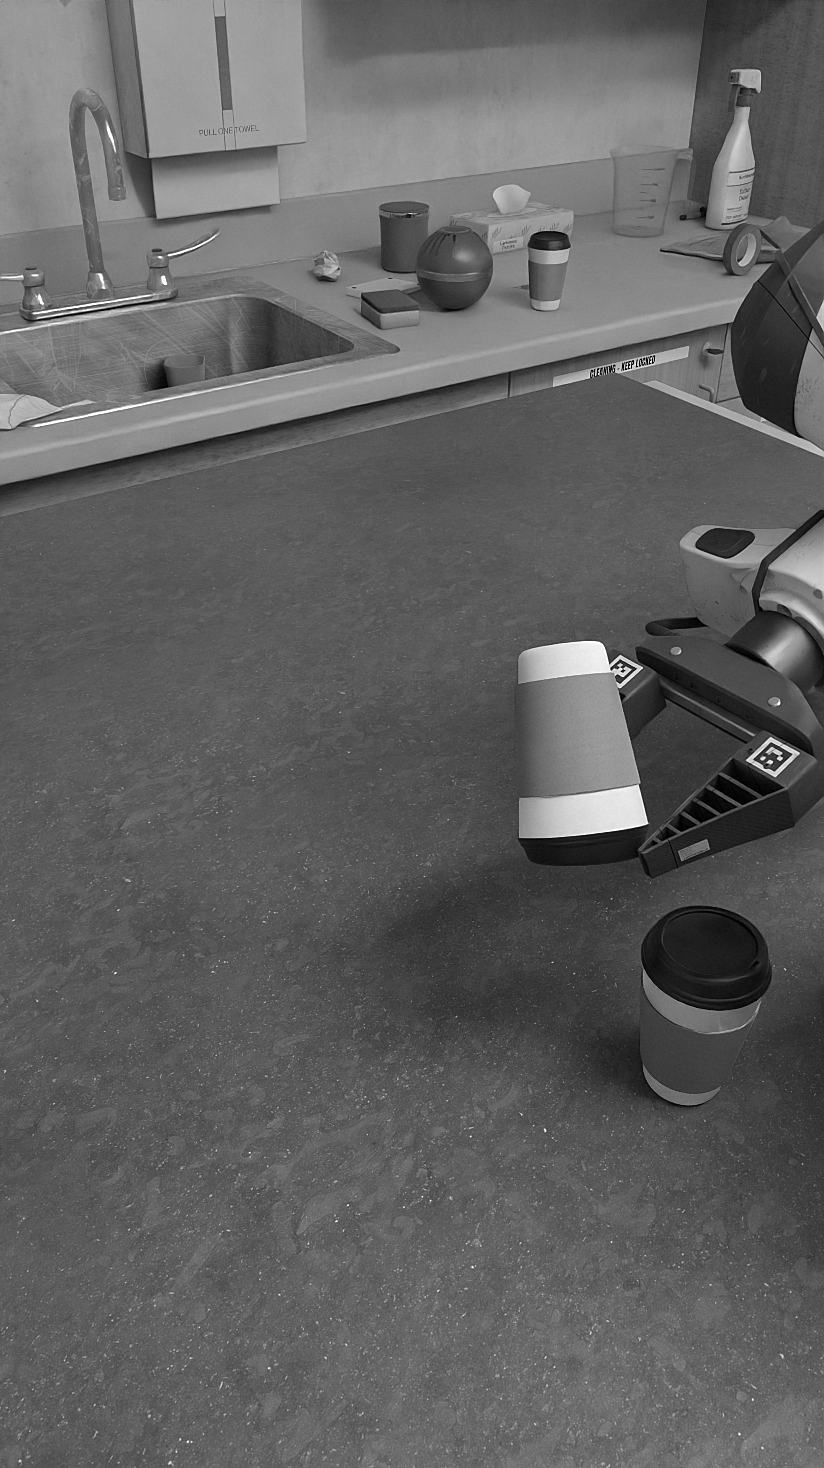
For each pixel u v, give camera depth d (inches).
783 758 22.12
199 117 71.08
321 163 80.95
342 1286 21.96
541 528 48.86
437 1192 23.57
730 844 22.48
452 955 28.91
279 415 60.00
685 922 24.05
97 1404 20.23
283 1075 25.94
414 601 43.71
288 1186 23.68
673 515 49.91
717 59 92.77
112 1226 22.96
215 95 70.97
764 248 83.48
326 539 48.02
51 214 72.88
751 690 23.26
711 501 51.09
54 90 69.61
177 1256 22.45
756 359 23.06
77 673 39.60
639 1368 20.73
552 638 41.49
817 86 86.25
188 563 46.26
